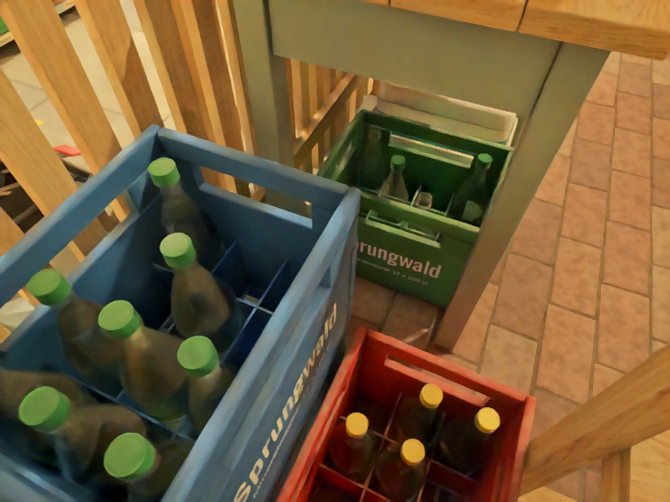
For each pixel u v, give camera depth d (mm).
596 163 1480
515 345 1074
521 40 502
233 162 541
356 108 1667
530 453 626
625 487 448
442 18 520
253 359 374
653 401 385
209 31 707
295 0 580
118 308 412
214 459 343
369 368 836
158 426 526
